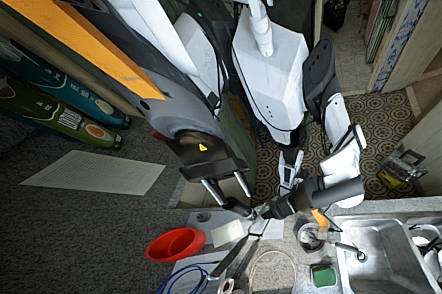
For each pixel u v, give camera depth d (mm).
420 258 539
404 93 2401
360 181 160
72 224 578
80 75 686
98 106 700
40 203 605
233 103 2054
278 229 572
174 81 193
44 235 565
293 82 409
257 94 455
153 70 183
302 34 422
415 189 1709
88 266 527
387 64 2218
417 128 1669
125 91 185
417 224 768
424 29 1992
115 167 672
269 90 432
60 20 140
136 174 664
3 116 685
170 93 188
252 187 1527
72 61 668
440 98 1858
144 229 571
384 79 2350
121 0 183
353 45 2880
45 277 521
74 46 150
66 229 572
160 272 513
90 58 155
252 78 434
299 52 417
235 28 436
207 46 420
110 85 712
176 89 192
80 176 649
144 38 194
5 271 530
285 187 940
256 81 434
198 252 535
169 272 512
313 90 402
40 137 704
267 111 495
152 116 188
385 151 1963
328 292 485
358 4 3229
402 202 638
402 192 1692
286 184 942
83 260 534
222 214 596
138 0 190
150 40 198
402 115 2227
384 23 2415
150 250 488
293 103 446
